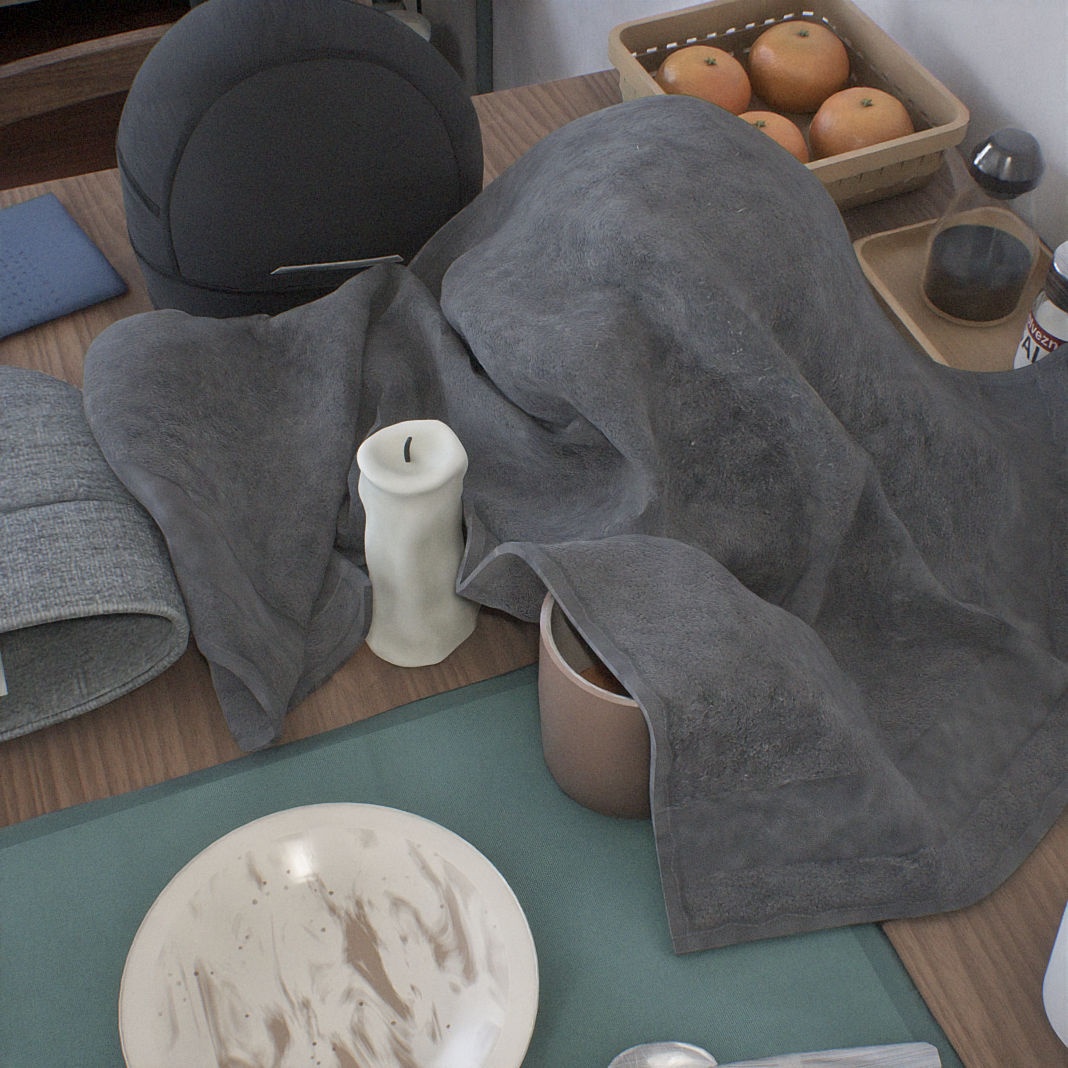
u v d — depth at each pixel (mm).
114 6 2411
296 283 834
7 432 746
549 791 699
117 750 711
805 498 715
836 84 1004
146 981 616
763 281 706
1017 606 762
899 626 738
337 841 660
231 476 766
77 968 642
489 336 714
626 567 648
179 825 684
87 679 716
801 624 671
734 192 716
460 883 647
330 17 805
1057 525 781
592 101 1042
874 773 645
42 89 1264
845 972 646
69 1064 615
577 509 734
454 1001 625
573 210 724
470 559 671
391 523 682
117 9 2405
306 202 795
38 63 1253
